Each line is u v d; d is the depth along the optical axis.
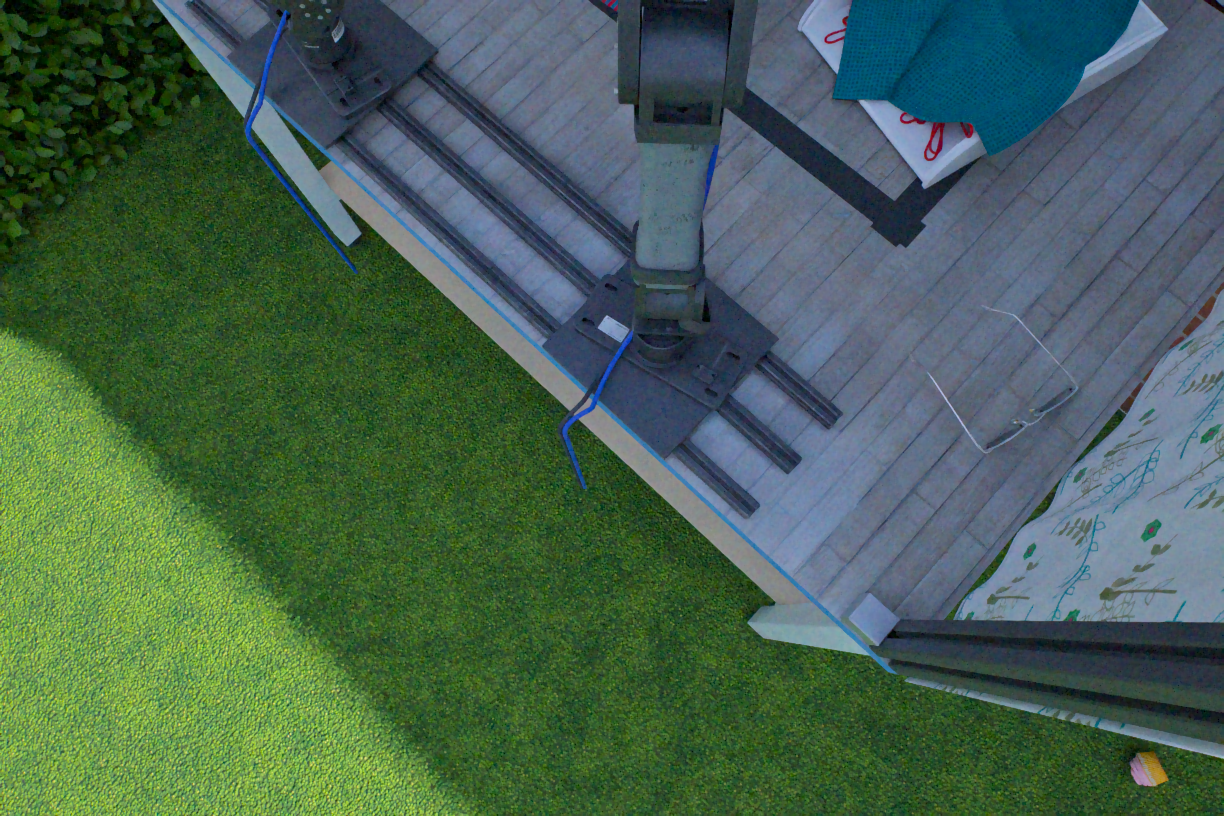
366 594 1.746
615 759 1.654
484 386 1.858
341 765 1.661
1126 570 0.607
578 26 1.034
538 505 1.787
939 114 0.950
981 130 0.905
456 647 1.715
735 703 1.677
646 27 0.530
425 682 1.699
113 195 1.998
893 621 0.810
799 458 0.869
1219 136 0.978
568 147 0.991
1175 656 0.398
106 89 1.893
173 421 1.851
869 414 0.901
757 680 1.687
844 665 1.692
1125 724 0.467
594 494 1.791
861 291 0.937
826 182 0.973
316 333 1.898
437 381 1.863
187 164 2.016
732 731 1.664
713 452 0.893
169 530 1.788
